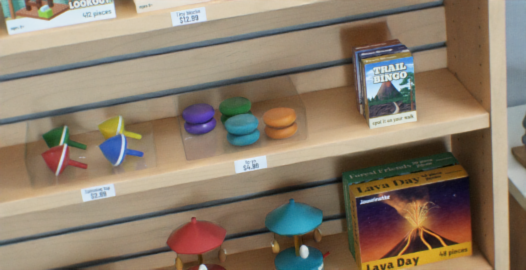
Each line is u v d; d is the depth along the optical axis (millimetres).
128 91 1762
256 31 1756
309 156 1634
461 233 1805
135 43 1729
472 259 1816
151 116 1788
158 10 1508
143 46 1733
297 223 1749
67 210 1835
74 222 1847
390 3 1776
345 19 1788
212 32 1744
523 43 2173
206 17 1511
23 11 1478
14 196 1593
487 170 1725
